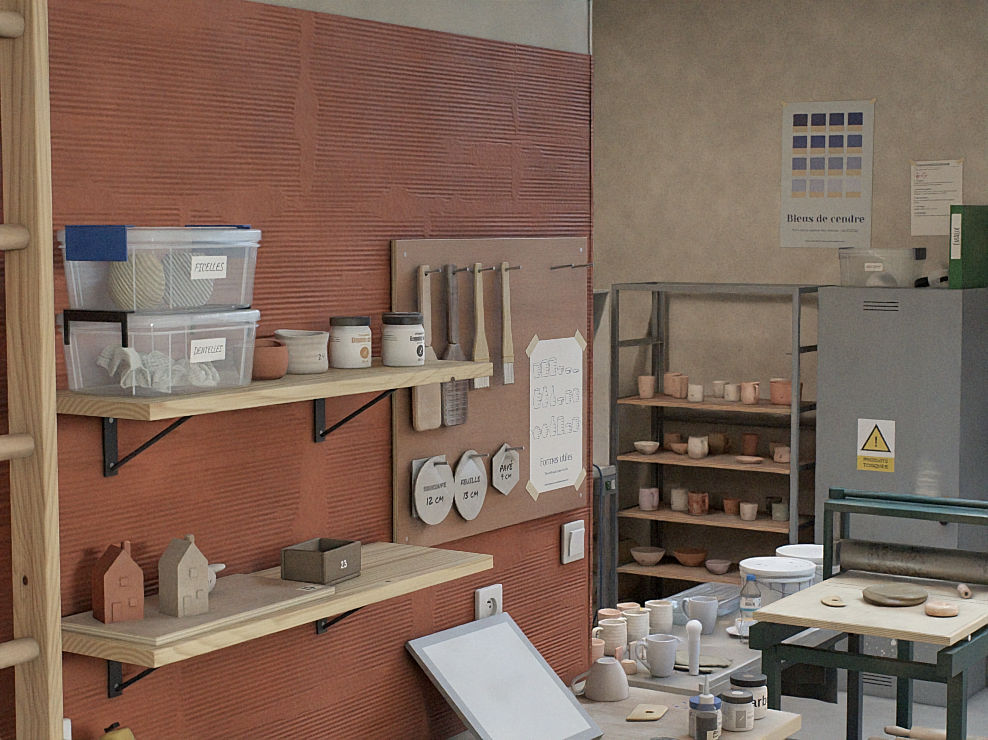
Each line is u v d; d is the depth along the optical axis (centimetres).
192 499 265.1
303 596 253.7
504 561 338.9
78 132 242.9
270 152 276.6
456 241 317.9
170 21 256.8
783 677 582.2
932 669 436.7
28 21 218.7
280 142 278.5
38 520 224.0
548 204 346.6
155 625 235.0
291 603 251.4
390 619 308.7
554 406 348.8
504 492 332.8
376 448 303.1
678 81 759.3
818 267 729.8
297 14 280.6
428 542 314.7
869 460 683.2
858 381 683.4
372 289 300.1
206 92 263.9
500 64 330.3
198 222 263.6
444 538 318.8
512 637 330.6
